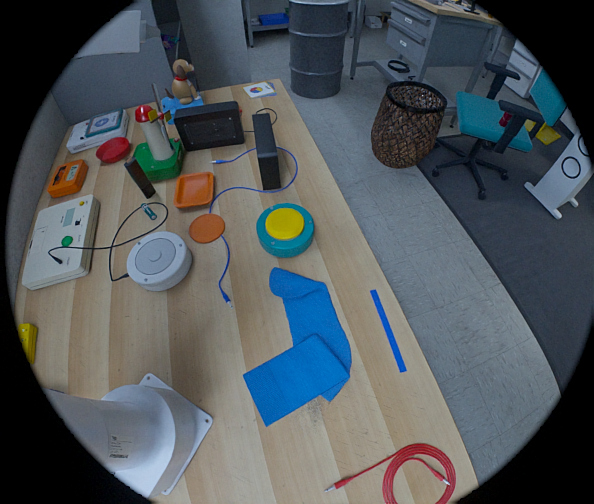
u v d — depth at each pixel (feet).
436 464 1.025
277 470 1.029
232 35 4.624
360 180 5.456
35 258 1.465
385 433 1.107
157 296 1.457
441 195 5.244
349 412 1.159
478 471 2.738
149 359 1.271
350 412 1.159
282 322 1.387
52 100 2.128
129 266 1.427
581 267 4.337
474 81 5.459
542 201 5.104
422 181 5.463
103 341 1.308
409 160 5.402
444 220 4.904
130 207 1.816
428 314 3.924
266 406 1.165
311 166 2.041
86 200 1.727
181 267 1.453
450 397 3.287
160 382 1.198
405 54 5.218
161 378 1.224
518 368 3.441
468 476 0.978
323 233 1.698
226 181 1.949
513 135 3.897
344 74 8.120
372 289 1.490
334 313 1.407
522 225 4.867
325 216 1.774
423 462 1.024
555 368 3.379
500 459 2.780
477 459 2.832
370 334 1.354
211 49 4.722
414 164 5.675
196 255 1.605
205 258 1.594
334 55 6.318
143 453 0.786
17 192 1.600
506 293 4.091
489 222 4.893
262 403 1.172
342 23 5.758
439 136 6.361
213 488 0.978
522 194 5.336
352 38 10.094
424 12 4.275
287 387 1.209
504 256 4.478
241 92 2.676
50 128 2.118
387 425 1.125
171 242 1.530
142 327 1.359
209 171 2.009
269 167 1.708
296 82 7.061
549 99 3.637
